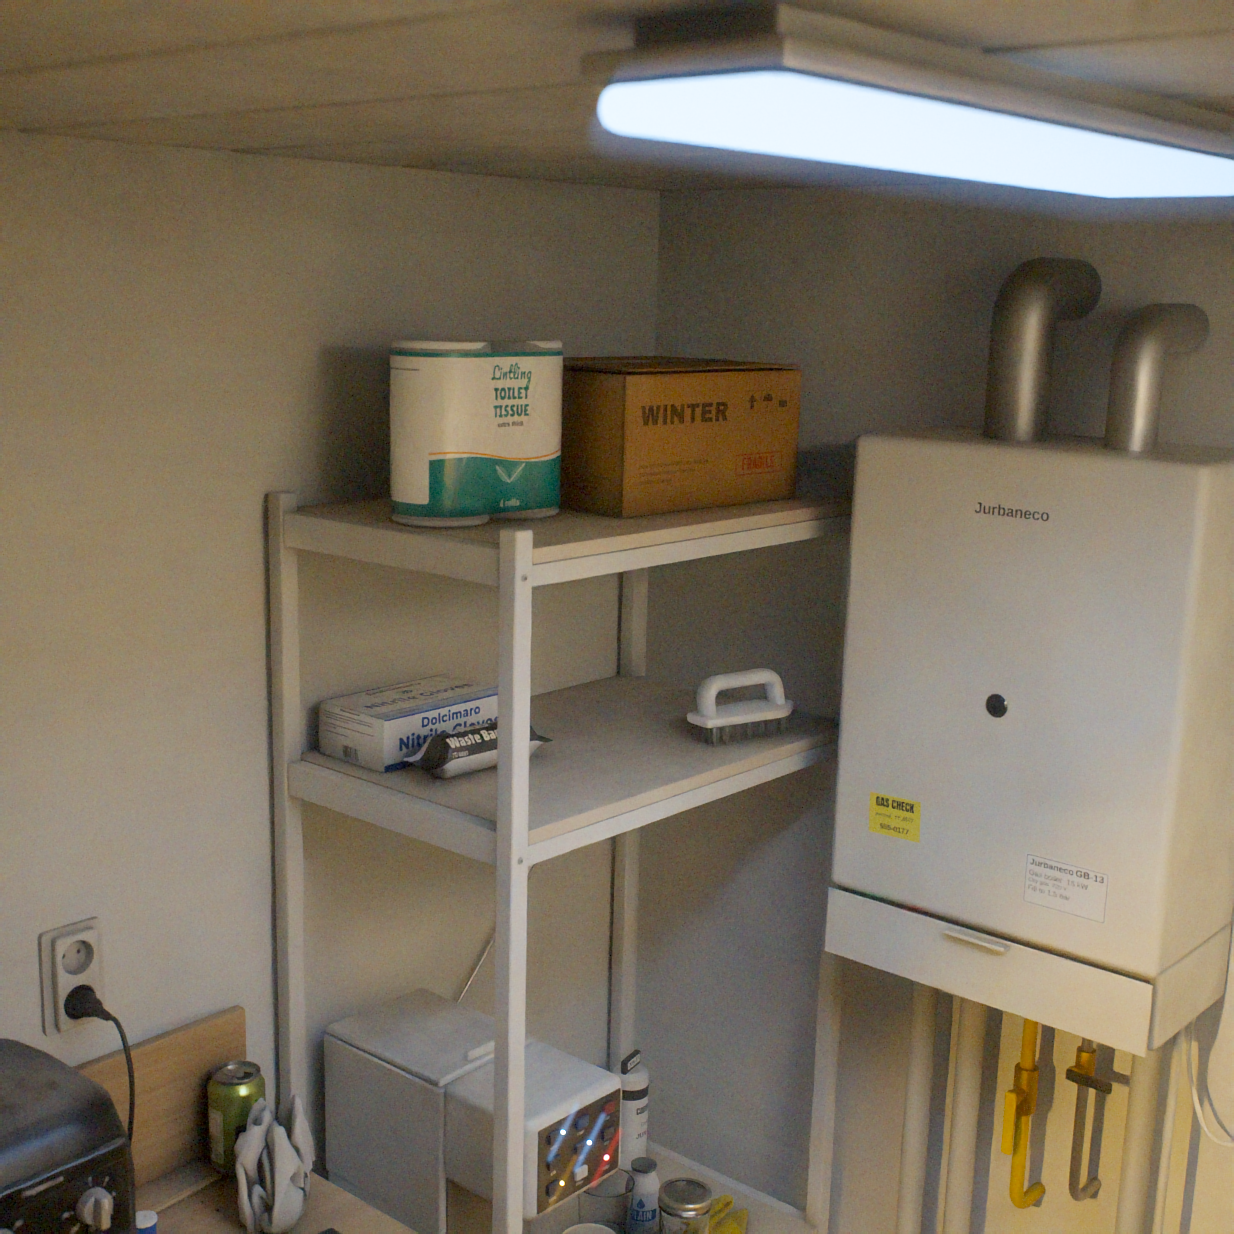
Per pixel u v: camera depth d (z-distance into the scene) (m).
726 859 2.423
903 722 1.914
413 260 1.995
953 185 2.019
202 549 1.831
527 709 1.670
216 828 1.910
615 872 2.474
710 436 1.951
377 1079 1.976
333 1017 2.102
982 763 1.852
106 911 1.814
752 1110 2.463
